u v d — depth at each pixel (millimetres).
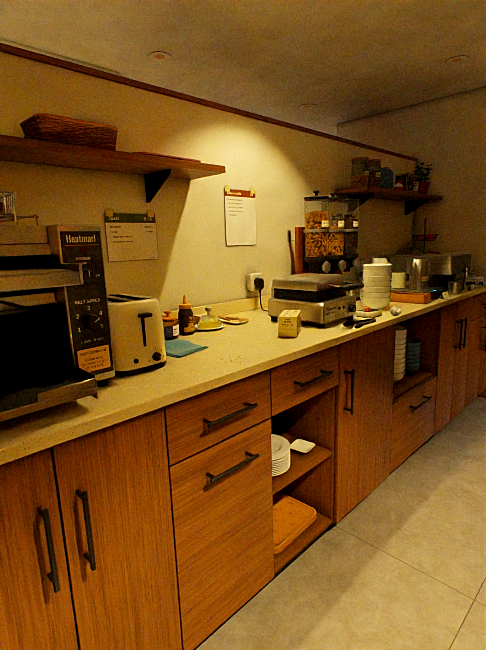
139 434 931
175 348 1309
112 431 881
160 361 1126
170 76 2435
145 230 1583
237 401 1148
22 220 1280
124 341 1052
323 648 1242
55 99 1305
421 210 3204
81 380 894
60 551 831
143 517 967
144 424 937
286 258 2209
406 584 1461
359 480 1742
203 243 1797
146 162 1324
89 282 903
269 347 1317
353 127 3484
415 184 2857
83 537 863
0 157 1177
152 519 986
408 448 2091
